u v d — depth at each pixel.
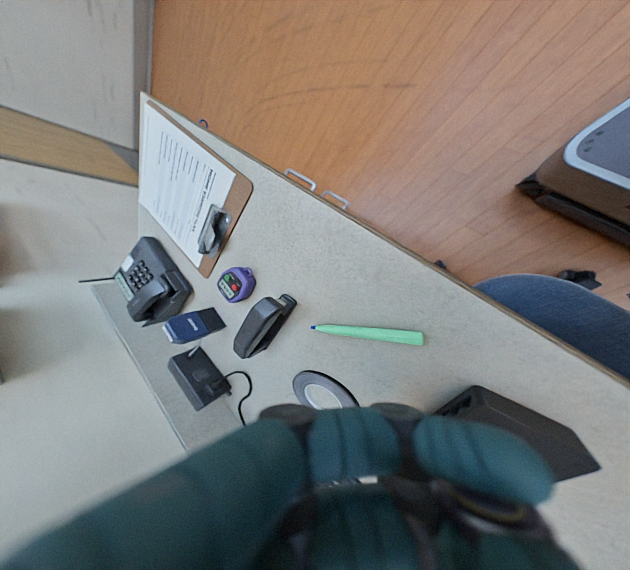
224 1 0.947
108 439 0.332
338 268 0.180
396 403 0.100
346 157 0.817
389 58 0.653
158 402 0.403
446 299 0.137
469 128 0.590
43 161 0.918
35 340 0.392
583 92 0.466
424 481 0.071
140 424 0.365
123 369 0.420
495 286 0.331
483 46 0.534
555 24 0.463
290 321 0.239
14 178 0.742
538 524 0.060
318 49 0.768
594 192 0.370
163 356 0.461
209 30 1.044
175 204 0.319
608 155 0.323
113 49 1.293
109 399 0.372
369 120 0.734
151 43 1.352
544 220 0.555
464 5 0.533
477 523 0.061
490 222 0.620
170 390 0.414
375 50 0.668
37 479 0.273
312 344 0.227
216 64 1.079
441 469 0.068
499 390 0.133
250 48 0.935
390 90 0.674
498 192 0.592
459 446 0.069
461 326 0.136
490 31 0.520
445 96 0.601
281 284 0.230
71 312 0.463
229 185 0.230
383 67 0.668
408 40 0.615
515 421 0.114
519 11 0.487
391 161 0.729
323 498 0.073
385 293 0.161
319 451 0.070
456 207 0.657
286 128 0.940
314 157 0.898
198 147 0.244
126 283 0.431
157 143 0.299
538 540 0.055
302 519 0.064
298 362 0.252
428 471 0.071
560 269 0.562
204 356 0.420
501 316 0.122
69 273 0.539
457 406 0.145
